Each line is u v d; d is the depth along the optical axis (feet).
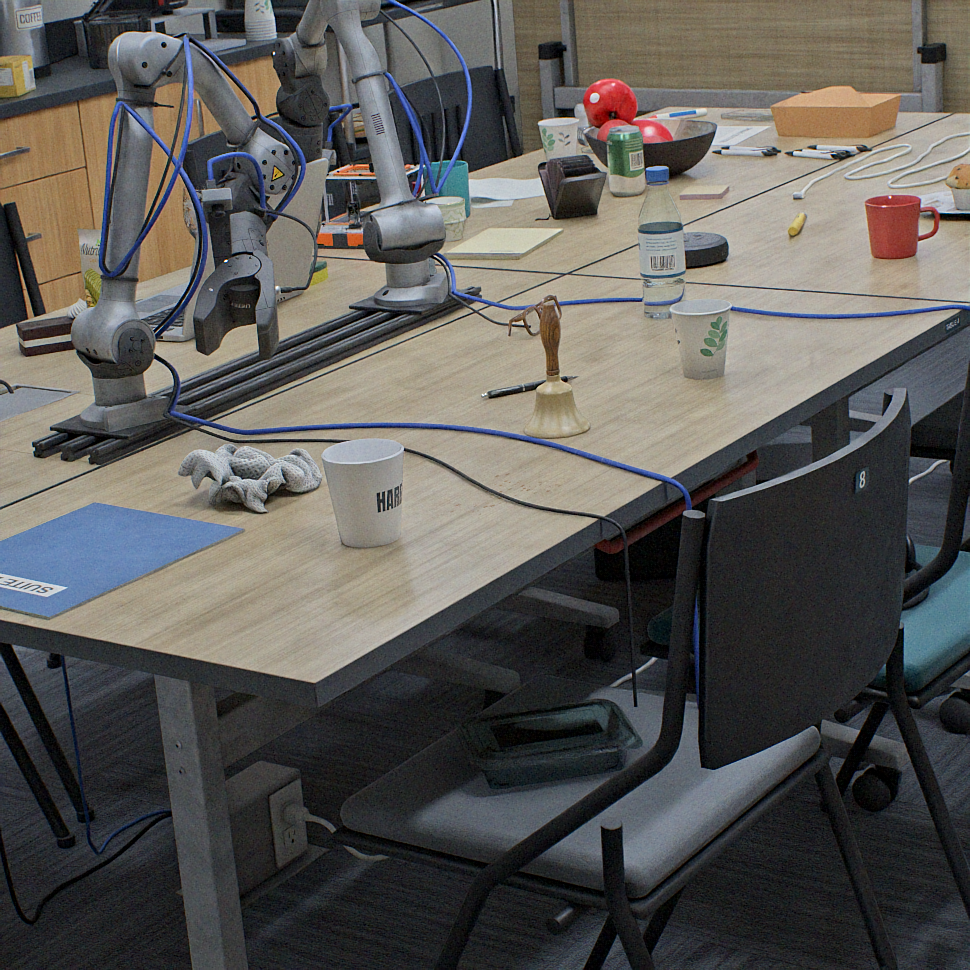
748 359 10.197
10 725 11.625
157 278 12.794
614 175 13.949
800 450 14.856
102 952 10.576
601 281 11.875
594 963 9.828
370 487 8.087
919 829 11.105
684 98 21.480
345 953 10.392
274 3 21.141
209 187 9.363
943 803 9.121
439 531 8.289
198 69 9.557
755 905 10.518
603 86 14.464
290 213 11.701
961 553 10.240
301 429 9.649
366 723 12.837
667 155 14.211
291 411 9.969
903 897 10.482
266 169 9.825
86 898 11.097
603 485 8.648
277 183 9.870
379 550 8.142
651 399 9.708
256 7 19.801
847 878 10.694
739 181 14.172
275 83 19.834
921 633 9.391
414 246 11.335
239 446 9.520
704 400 9.632
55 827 11.633
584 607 13.301
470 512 8.466
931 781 9.102
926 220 12.671
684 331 9.877
